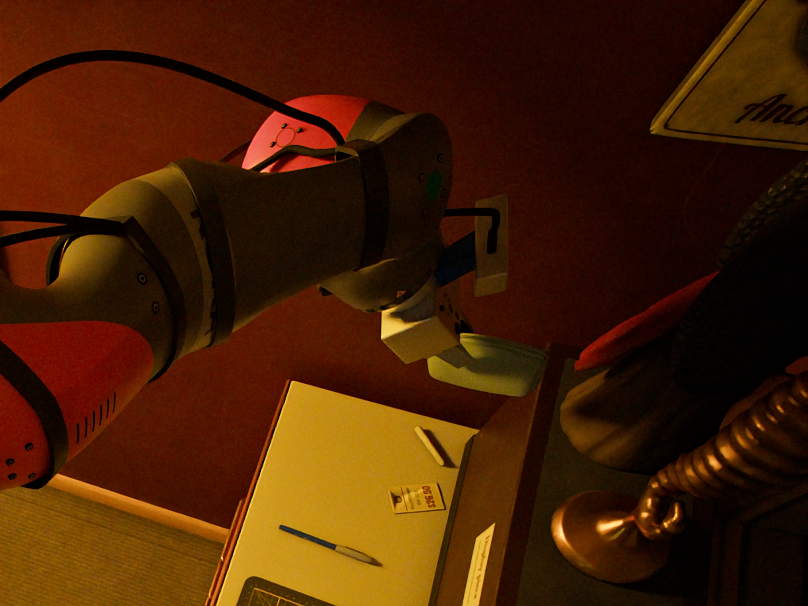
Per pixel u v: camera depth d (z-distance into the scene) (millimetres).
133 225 498
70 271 499
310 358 1236
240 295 563
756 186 821
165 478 1801
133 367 503
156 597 1933
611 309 984
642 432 854
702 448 710
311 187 553
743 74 725
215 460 1639
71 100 978
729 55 716
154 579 1954
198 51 868
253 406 1409
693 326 727
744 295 686
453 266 713
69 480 1996
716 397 790
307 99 624
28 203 1158
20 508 2039
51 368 451
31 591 1941
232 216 539
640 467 893
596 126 809
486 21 760
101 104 967
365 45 807
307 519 1141
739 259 675
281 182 551
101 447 1776
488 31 766
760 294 679
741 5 707
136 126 975
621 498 864
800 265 654
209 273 534
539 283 980
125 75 923
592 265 939
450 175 611
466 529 1039
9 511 2035
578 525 850
